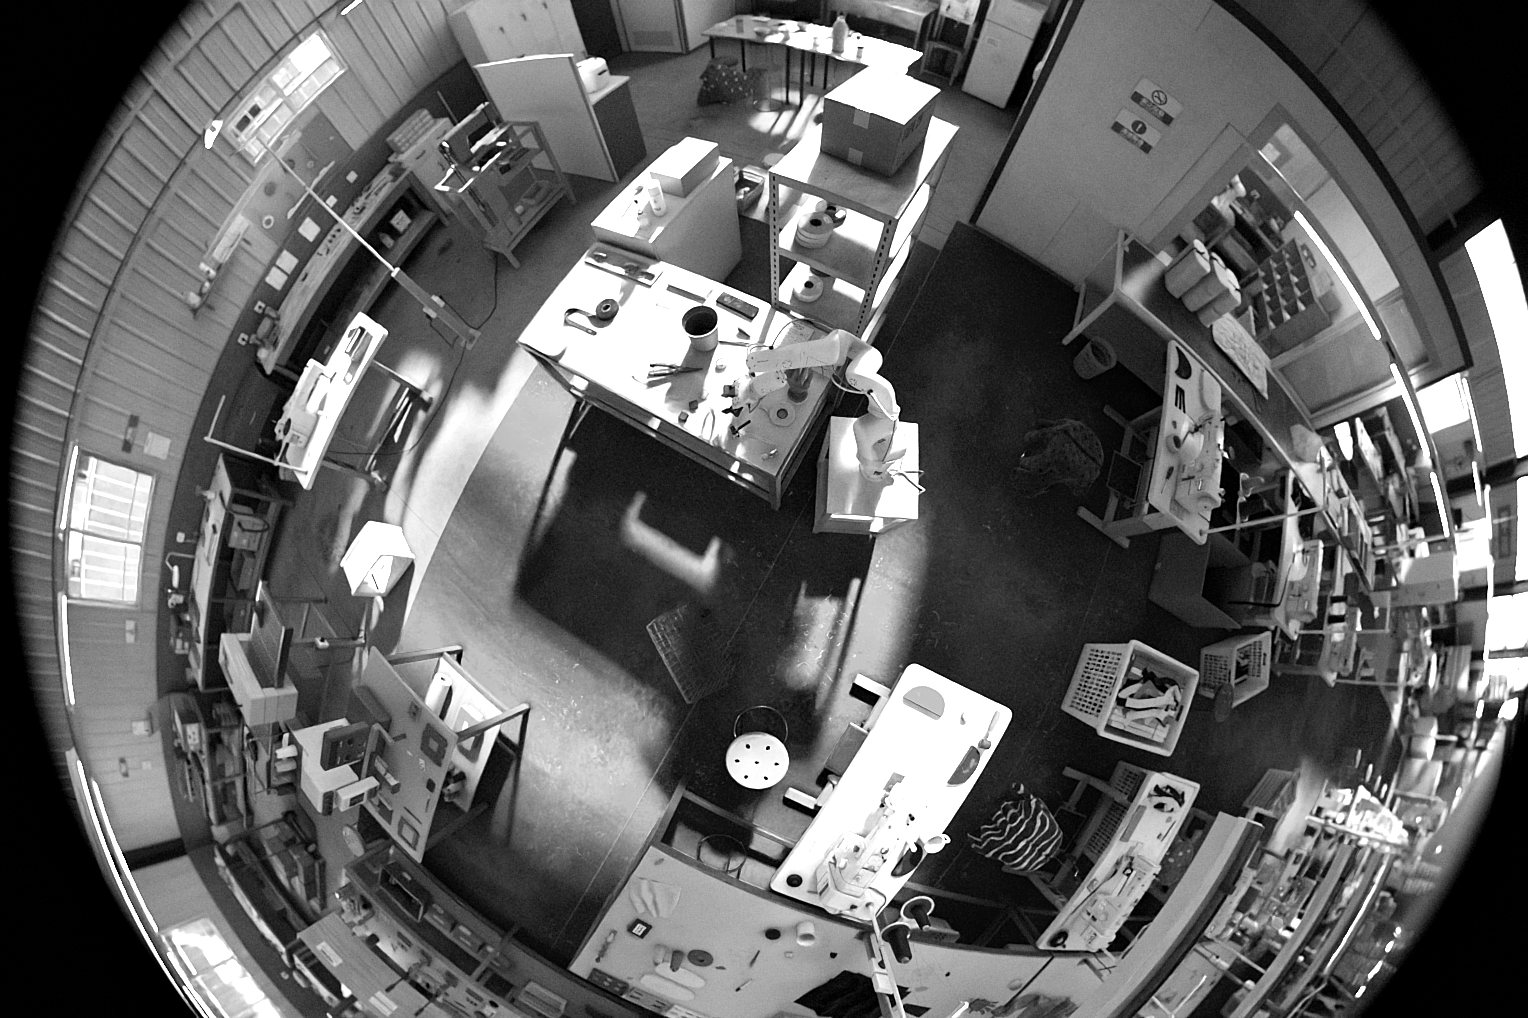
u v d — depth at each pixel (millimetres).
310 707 1877
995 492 2487
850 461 1731
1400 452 1895
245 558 1990
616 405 2365
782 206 2870
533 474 2495
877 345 2654
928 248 2819
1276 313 2183
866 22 3251
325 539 2397
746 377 1772
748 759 1791
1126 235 2036
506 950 1652
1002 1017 1130
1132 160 1571
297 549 2372
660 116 3165
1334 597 1256
